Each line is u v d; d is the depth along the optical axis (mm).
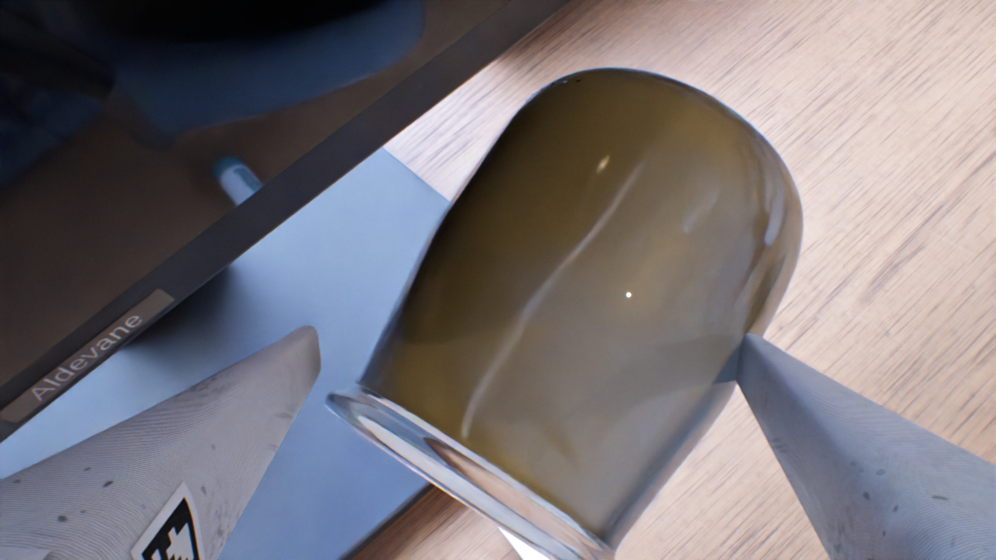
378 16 148
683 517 249
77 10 106
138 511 74
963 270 270
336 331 272
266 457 107
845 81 304
